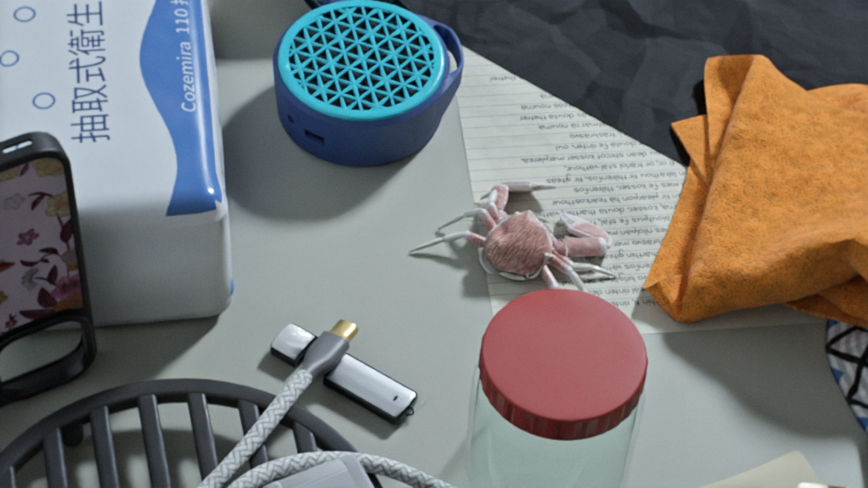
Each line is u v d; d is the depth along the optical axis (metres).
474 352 0.910
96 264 0.866
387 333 0.914
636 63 1.024
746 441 0.887
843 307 0.923
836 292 0.923
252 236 0.945
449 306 0.925
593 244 0.939
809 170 0.950
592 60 1.024
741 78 1.007
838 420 0.897
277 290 0.926
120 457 0.868
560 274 0.939
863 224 0.902
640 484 0.871
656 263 0.943
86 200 0.851
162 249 0.865
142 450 0.870
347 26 0.983
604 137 0.993
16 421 0.876
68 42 0.906
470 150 0.984
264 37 1.024
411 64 0.970
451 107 1.001
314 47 0.977
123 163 0.864
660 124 0.999
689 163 0.984
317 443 0.860
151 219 0.854
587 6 1.047
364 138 0.954
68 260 0.829
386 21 0.987
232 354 0.903
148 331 0.909
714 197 0.943
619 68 1.021
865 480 0.878
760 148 0.957
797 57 1.032
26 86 0.889
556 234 0.933
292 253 0.940
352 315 0.920
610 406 0.798
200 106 0.888
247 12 1.035
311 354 0.881
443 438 0.881
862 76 1.026
